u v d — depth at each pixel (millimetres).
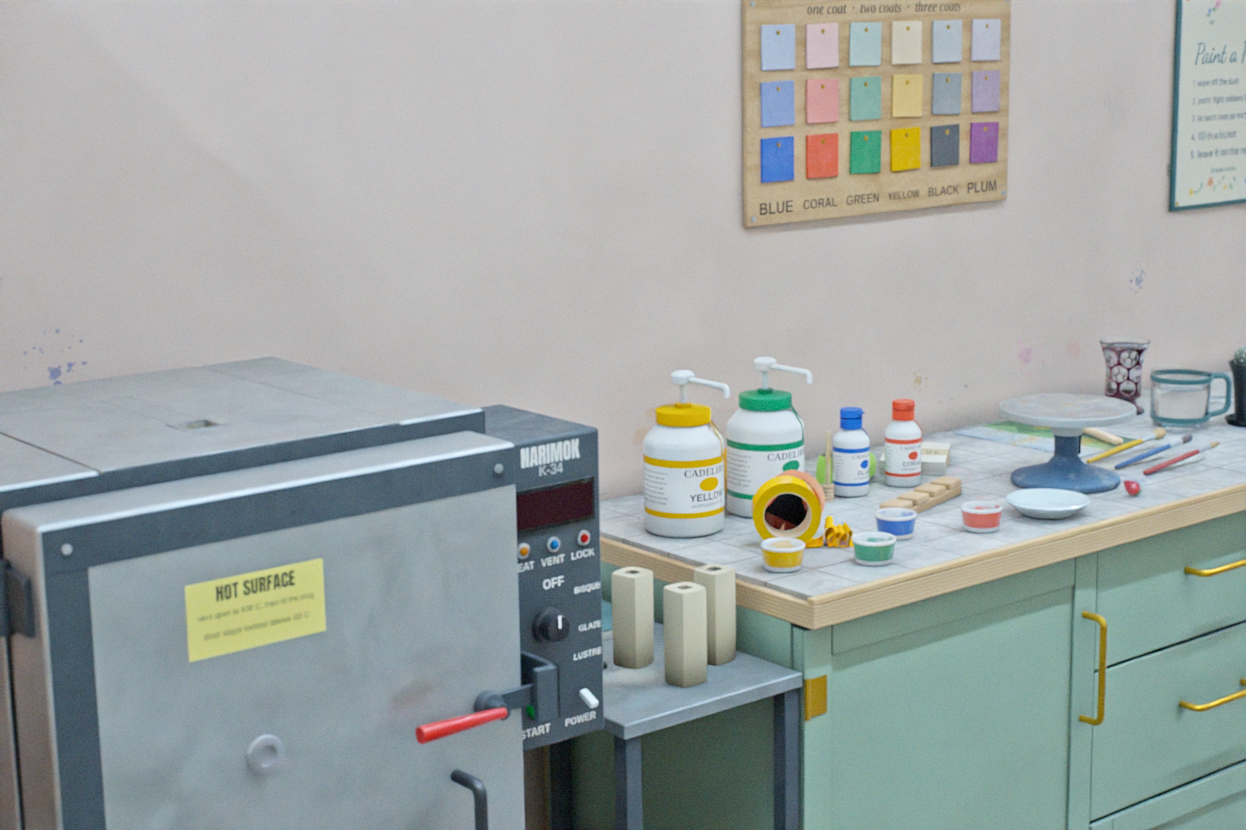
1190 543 3154
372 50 2779
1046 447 3458
